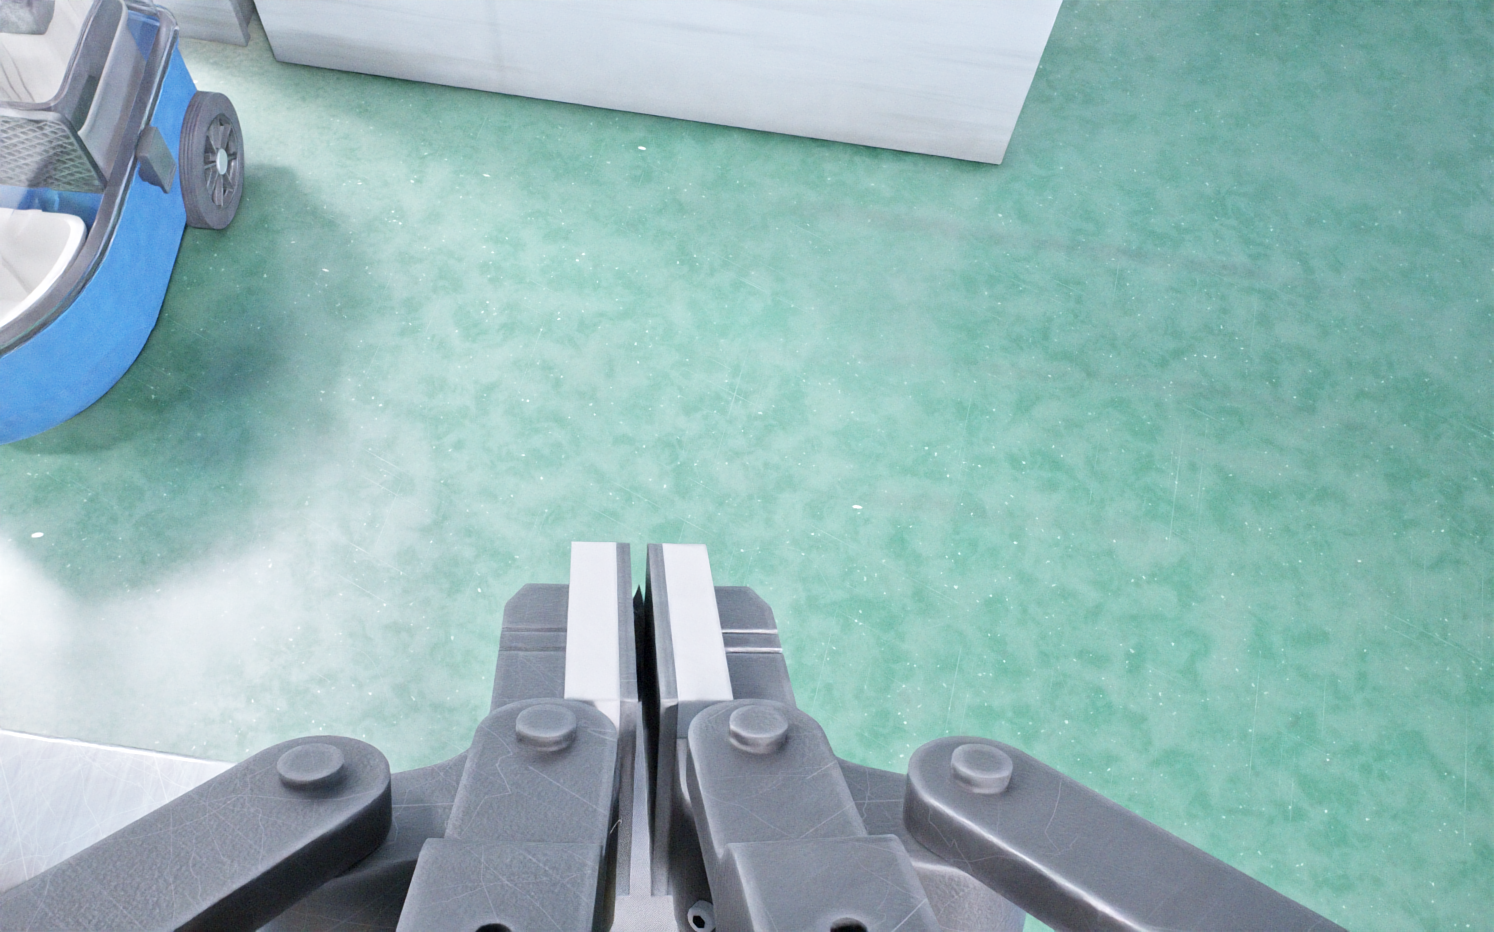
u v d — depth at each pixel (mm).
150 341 1596
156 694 1417
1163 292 1718
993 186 1773
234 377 1583
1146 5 1929
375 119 1757
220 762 611
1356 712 1493
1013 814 105
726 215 1727
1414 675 1516
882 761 1436
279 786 102
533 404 1593
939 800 106
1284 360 1685
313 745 105
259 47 1796
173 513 1505
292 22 1704
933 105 1690
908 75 1647
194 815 98
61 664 1425
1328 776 1459
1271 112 1858
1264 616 1535
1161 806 1434
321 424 1564
